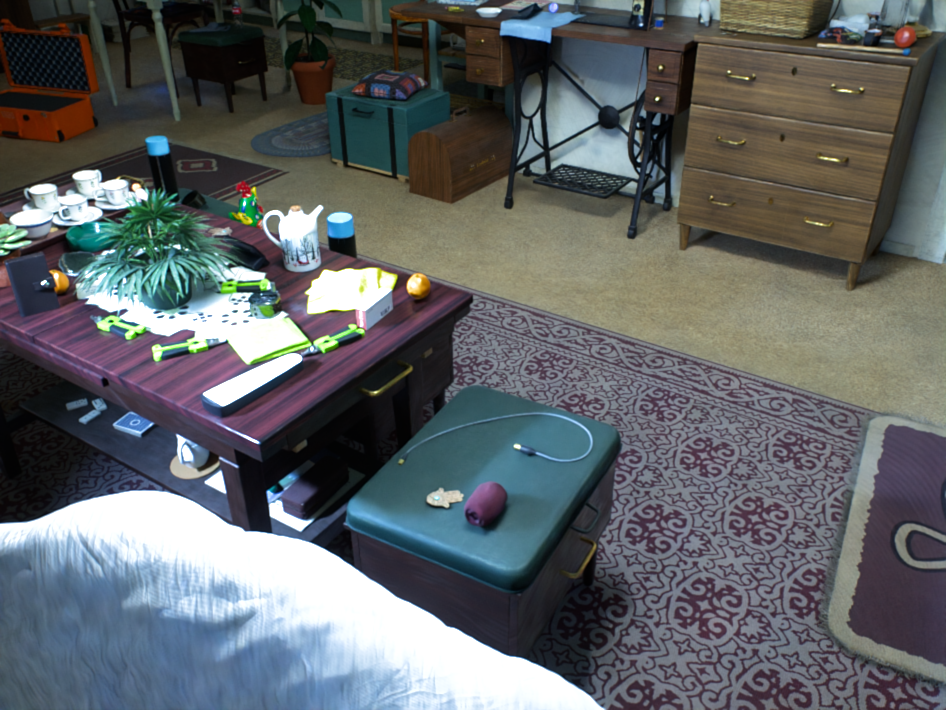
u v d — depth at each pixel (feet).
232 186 13.095
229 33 15.932
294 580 2.351
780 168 9.763
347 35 21.697
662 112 10.195
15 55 15.683
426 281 5.765
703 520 6.788
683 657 5.695
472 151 12.488
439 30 13.532
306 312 5.699
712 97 9.844
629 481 7.192
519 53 11.466
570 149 12.854
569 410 8.060
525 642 4.927
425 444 5.432
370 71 18.916
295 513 5.994
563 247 11.155
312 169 13.741
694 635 5.845
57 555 2.437
